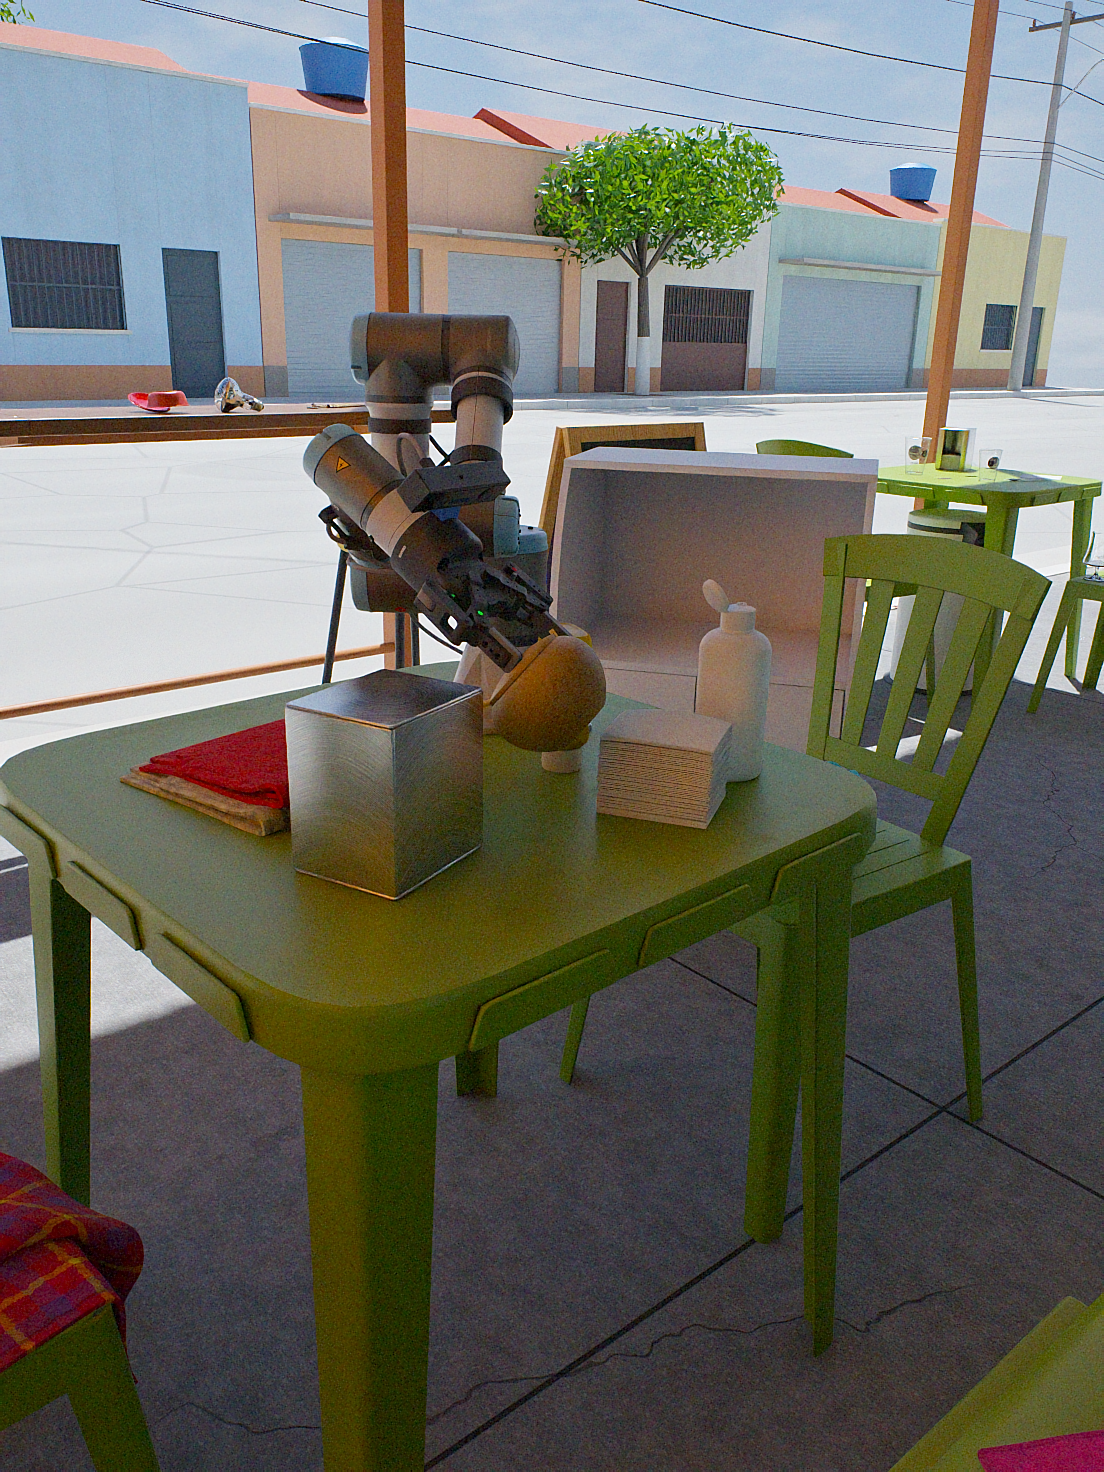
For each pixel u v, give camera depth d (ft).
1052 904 8.264
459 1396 4.320
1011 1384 2.190
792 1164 5.583
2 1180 3.244
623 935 2.946
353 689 3.133
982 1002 7.005
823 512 8.226
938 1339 4.618
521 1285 4.833
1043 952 7.603
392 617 11.450
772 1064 4.942
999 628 12.452
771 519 8.334
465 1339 4.566
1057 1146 5.754
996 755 11.265
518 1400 4.309
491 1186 5.391
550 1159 5.578
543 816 3.560
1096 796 10.288
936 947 7.634
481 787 3.266
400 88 10.037
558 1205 5.283
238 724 4.326
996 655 5.401
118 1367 2.895
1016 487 12.324
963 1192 5.425
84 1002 4.368
